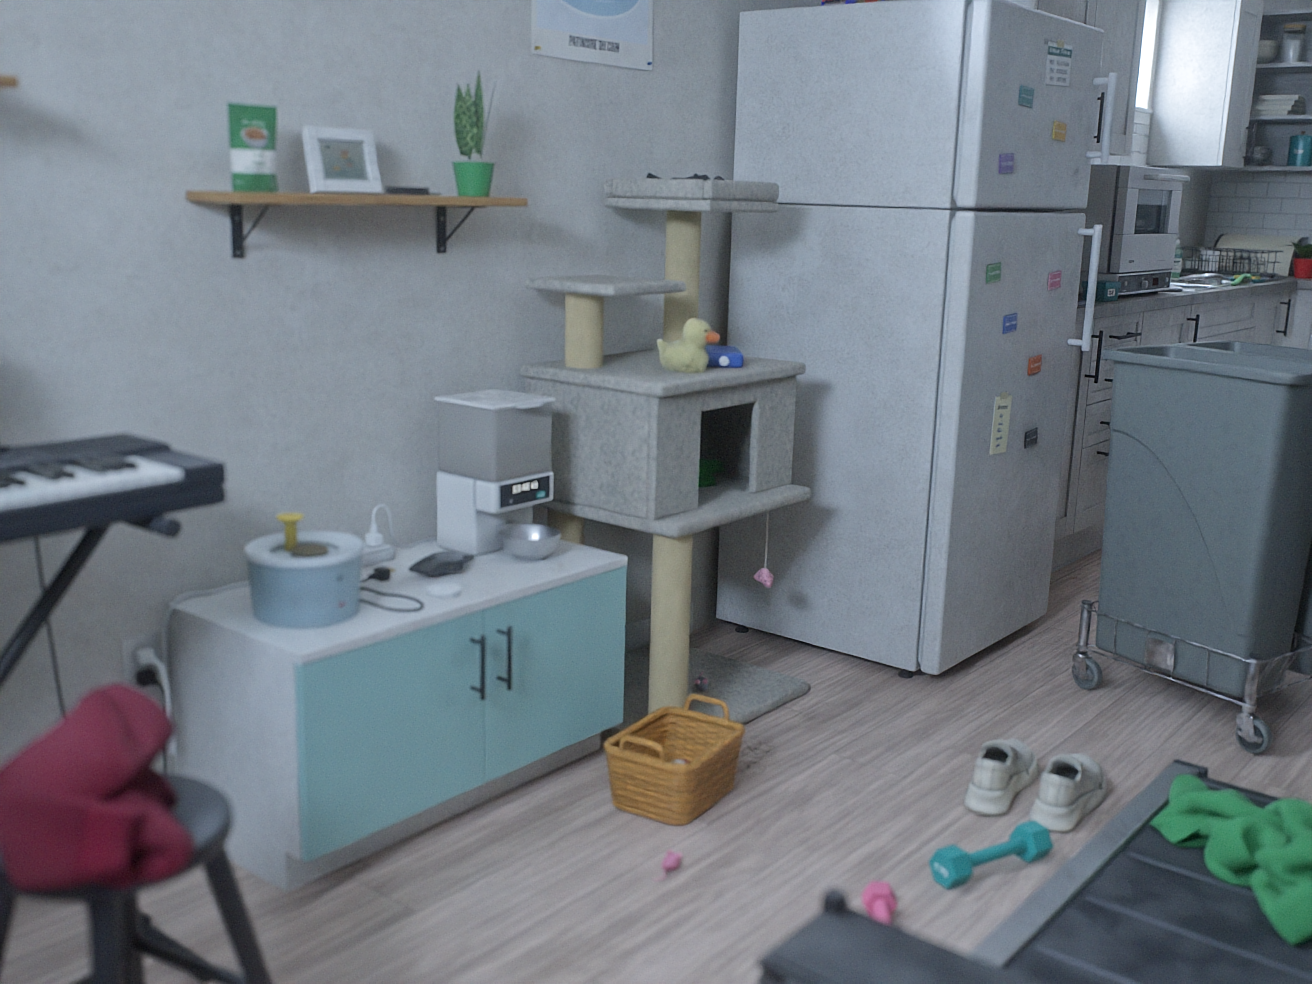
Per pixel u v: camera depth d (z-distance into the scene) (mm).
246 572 2567
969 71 3048
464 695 2503
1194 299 4868
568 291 2879
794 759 2935
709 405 2929
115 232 2249
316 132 2468
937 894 2381
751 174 3466
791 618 3612
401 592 2528
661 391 2760
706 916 2288
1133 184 4355
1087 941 2074
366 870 2409
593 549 2868
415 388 2826
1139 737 3110
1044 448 3660
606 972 2116
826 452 3456
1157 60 5864
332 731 2264
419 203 2548
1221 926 2128
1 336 2128
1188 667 3148
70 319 2213
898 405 3301
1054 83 3321
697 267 3235
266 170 2353
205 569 2494
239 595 2482
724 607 3753
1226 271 6032
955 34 3055
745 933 2238
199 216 2366
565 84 3028
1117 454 3246
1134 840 2408
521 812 2650
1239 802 2322
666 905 2319
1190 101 5805
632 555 3507
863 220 3281
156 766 2481
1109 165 4347
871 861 2493
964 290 3142
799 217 3395
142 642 2410
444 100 2760
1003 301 3299
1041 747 3037
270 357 2530
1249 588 2995
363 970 2103
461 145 2728
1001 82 3096
